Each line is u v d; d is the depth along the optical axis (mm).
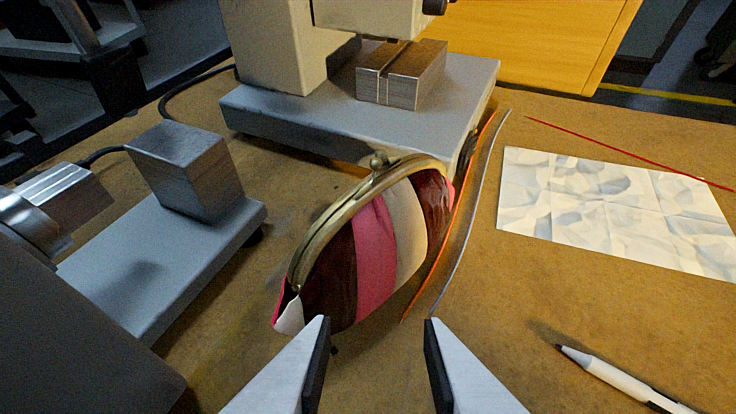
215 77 520
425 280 260
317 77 373
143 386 168
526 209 309
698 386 208
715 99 1910
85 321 131
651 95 1968
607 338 227
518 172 345
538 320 237
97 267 244
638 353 221
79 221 192
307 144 351
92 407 146
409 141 305
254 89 383
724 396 204
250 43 348
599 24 453
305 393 74
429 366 92
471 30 525
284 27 318
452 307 246
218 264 254
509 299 249
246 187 342
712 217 297
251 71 373
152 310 219
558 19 468
